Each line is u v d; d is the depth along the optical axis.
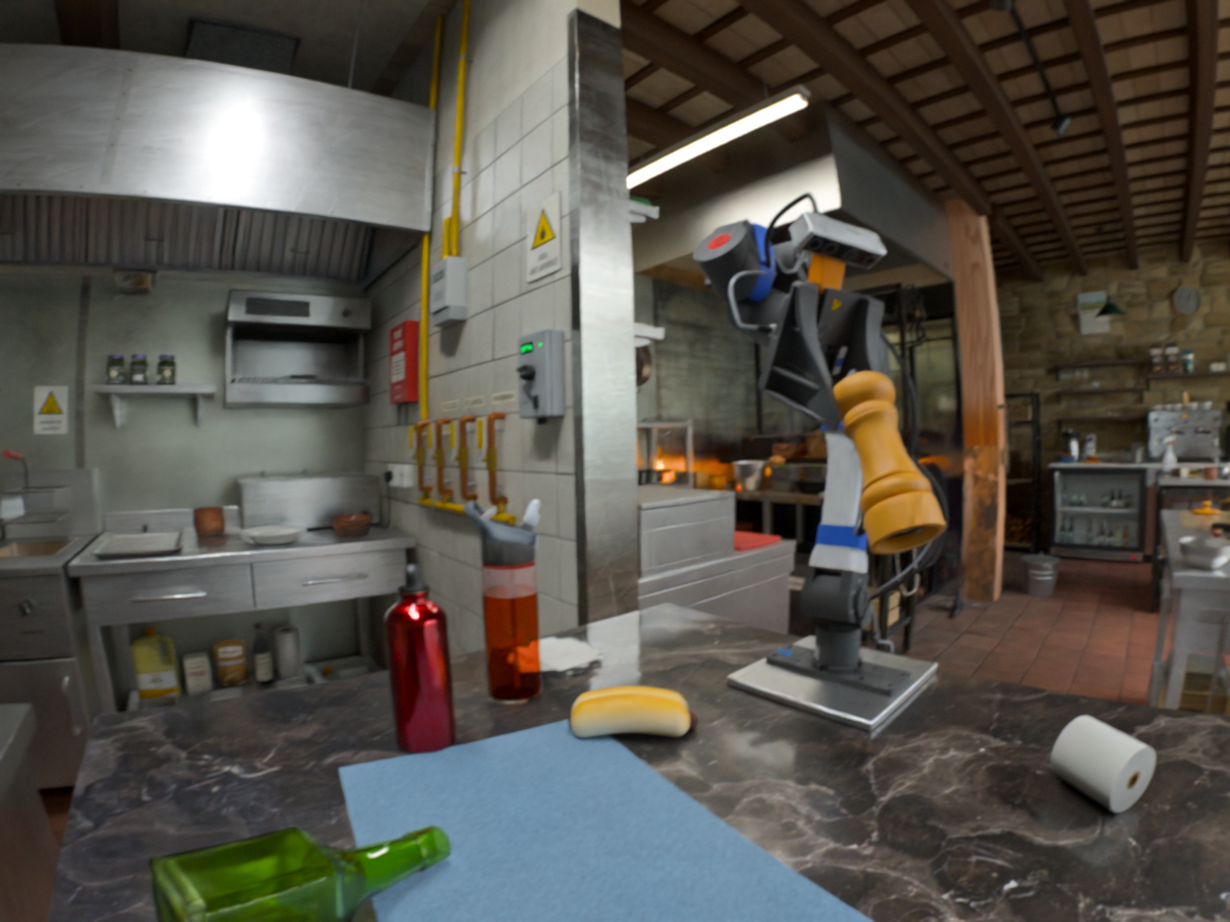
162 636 2.062
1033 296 5.006
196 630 2.159
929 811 0.402
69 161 1.173
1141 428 4.178
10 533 1.616
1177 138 2.141
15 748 0.439
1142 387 4.005
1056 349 4.856
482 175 1.645
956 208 3.632
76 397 1.866
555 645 0.870
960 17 1.754
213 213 2.040
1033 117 2.407
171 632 2.088
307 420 2.515
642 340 1.601
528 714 0.659
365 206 1.767
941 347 3.825
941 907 0.288
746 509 3.855
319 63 2.149
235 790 0.444
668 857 0.388
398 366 2.082
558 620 1.351
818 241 0.439
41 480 1.710
